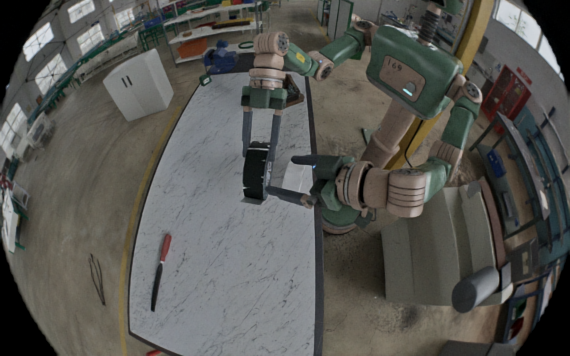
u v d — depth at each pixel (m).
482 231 0.473
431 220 0.762
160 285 0.447
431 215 0.768
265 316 0.428
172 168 0.686
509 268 0.282
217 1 4.916
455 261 0.525
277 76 0.302
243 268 0.505
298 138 0.766
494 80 2.121
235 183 0.655
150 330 0.346
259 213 0.599
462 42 0.356
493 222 0.437
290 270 0.505
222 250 0.531
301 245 0.546
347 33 0.428
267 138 0.765
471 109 0.259
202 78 0.946
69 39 4.000
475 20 0.228
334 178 0.253
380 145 0.812
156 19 3.182
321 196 0.261
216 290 0.463
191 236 0.548
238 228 0.571
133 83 1.654
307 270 0.505
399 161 1.047
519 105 1.417
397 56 0.361
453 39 3.174
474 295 0.295
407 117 0.617
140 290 0.422
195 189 0.639
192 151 0.731
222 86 0.985
